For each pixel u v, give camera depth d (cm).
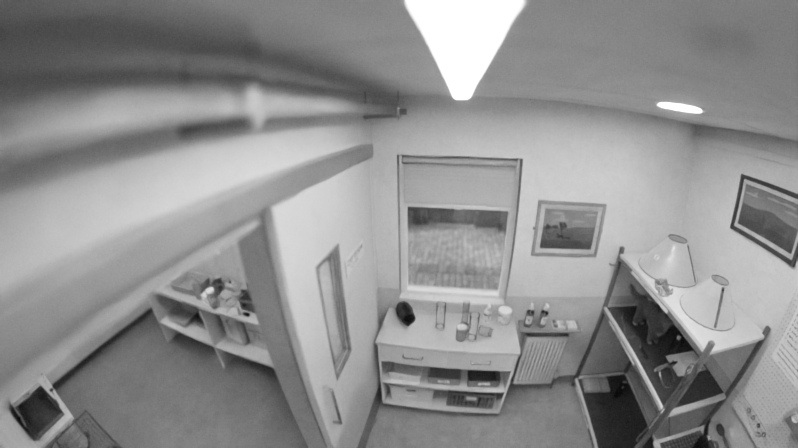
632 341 155.4
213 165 65.5
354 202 157.2
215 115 37.5
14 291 16.0
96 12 14.6
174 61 41.5
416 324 218.1
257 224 85.1
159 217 47.9
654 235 178.7
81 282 26.5
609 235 187.3
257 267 93.5
